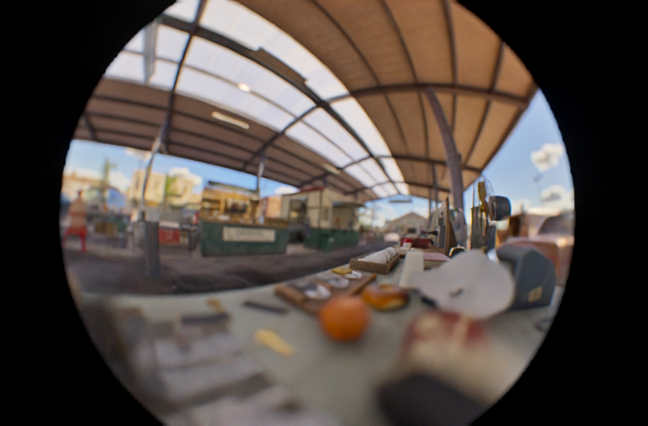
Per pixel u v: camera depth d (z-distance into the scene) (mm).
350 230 7622
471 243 551
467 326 70
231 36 1345
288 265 3232
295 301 222
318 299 245
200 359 64
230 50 1736
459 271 175
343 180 12313
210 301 174
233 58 2115
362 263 471
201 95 2952
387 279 377
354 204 6418
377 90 3146
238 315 165
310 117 5488
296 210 7767
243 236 3457
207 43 1247
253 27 1234
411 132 4831
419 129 4365
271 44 1923
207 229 2745
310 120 5673
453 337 66
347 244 7416
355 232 8089
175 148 4889
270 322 167
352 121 5653
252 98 3958
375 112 4489
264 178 10257
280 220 4373
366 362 97
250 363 84
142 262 1228
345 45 1857
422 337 83
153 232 1137
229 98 3618
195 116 3698
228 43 1549
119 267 711
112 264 635
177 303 132
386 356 101
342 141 7335
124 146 2436
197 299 167
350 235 7637
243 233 3458
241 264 2771
